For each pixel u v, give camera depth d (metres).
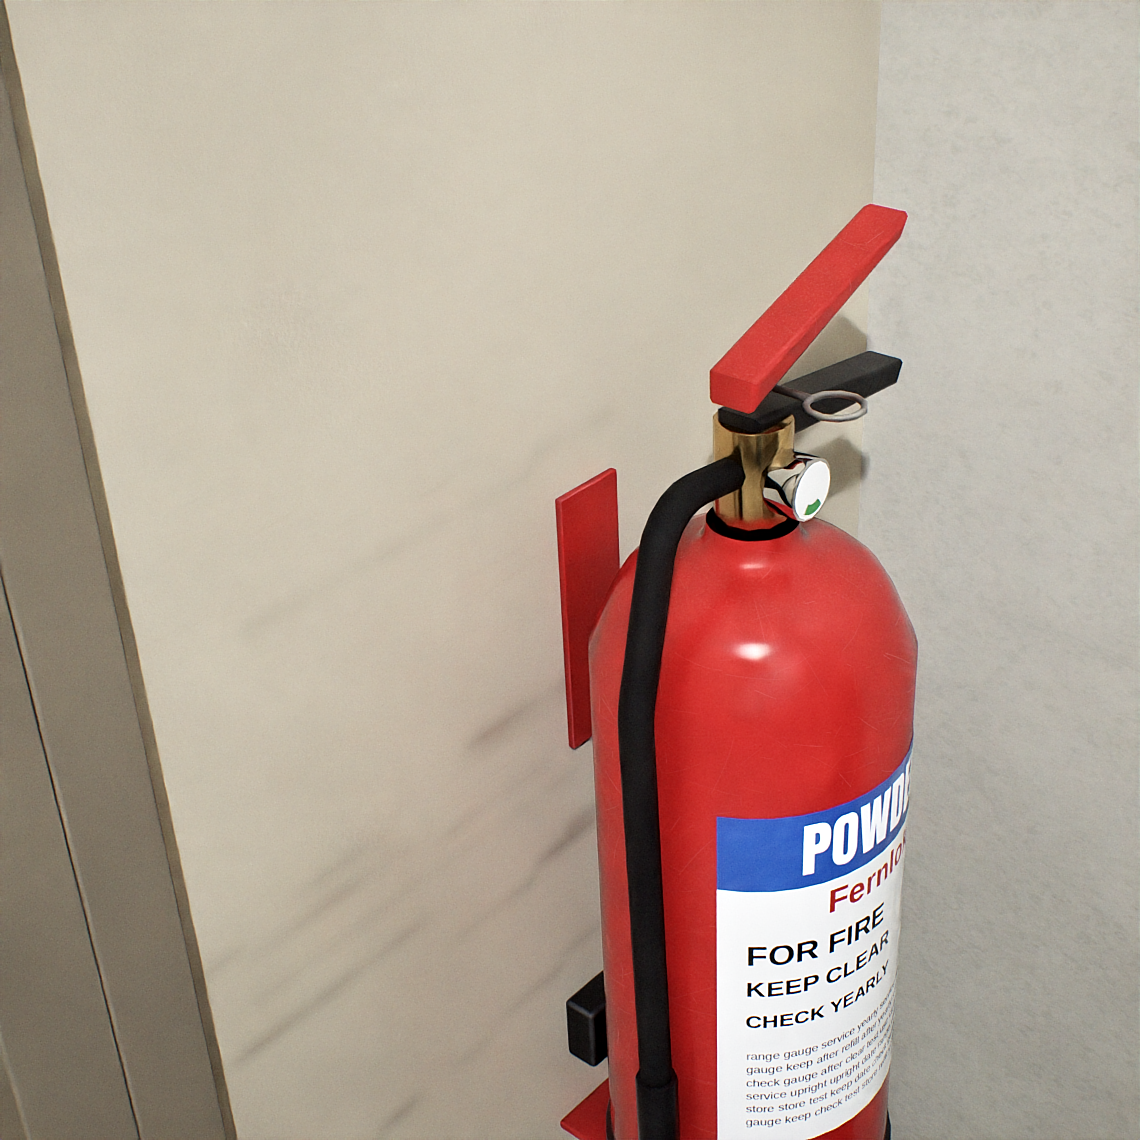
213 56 0.587
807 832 0.748
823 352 0.942
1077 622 0.956
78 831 0.632
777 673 0.716
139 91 0.569
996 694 1.016
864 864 0.774
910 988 1.171
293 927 0.759
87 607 0.603
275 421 0.659
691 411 0.865
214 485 0.646
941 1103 1.199
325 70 0.625
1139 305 0.854
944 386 0.950
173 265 0.601
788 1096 0.828
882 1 0.878
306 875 0.754
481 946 0.872
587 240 0.764
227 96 0.596
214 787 0.695
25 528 0.573
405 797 0.789
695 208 0.815
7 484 0.563
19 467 0.564
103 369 0.593
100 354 0.590
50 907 0.633
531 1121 0.962
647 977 0.782
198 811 0.693
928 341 0.945
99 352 0.589
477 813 0.835
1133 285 0.851
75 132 0.556
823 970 0.793
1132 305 0.856
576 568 0.825
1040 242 0.875
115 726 0.629
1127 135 0.822
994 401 0.933
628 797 0.734
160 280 0.599
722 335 0.865
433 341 0.710
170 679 0.660
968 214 0.896
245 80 0.600
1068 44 0.823
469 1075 0.901
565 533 0.810
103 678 0.618
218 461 0.644
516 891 0.881
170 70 0.576
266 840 0.728
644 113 0.766
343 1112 0.828
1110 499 0.910
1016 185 0.871
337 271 0.659
